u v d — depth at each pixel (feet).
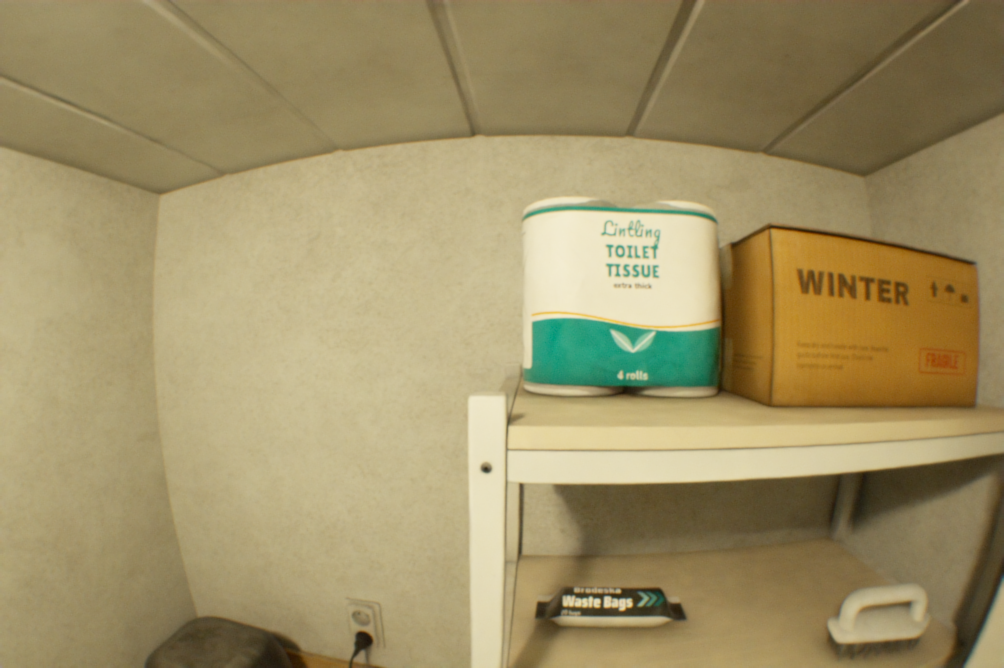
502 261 2.229
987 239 0.997
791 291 1.083
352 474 2.456
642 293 1.337
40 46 0.675
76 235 1.777
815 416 0.962
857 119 1.301
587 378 1.386
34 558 1.452
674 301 1.315
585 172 2.122
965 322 0.924
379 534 2.479
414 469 2.406
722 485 2.207
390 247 2.290
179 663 1.763
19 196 1.311
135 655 2.045
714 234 1.314
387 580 2.510
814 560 1.867
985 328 1.088
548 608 1.668
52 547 1.595
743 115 1.597
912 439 0.828
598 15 1.092
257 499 2.565
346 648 2.620
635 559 2.198
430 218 2.248
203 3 0.847
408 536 2.457
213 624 2.190
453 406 2.341
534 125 2.006
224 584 2.699
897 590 1.050
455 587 2.460
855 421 0.867
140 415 2.436
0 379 1.343
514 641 1.568
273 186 2.333
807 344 1.089
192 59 1.124
